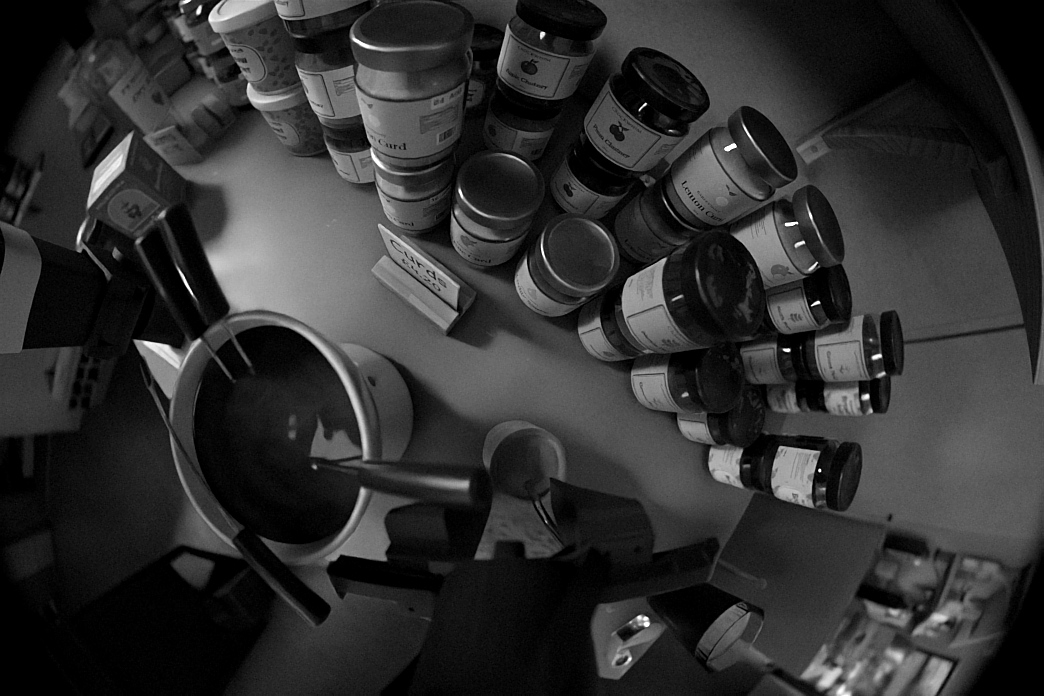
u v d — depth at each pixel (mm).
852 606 480
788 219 170
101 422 701
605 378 303
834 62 104
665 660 1324
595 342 262
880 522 533
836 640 431
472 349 277
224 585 793
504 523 271
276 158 243
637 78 138
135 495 746
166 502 817
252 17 75
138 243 57
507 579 86
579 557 106
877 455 413
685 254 147
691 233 235
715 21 154
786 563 809
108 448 705
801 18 92
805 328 215
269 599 819
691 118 150
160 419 858
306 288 247
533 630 67
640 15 193
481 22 287
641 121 164
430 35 92
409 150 156
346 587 107
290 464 122
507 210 194
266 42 103
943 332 165
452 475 92
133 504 730
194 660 390
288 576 93
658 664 1311
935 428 233
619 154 197
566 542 146
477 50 199
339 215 258
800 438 218
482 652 59
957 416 176
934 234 124
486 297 283
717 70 203
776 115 199
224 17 62
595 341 261
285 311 242
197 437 109
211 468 110
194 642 464
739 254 146
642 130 167
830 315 183
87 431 641
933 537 302
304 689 855
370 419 122
